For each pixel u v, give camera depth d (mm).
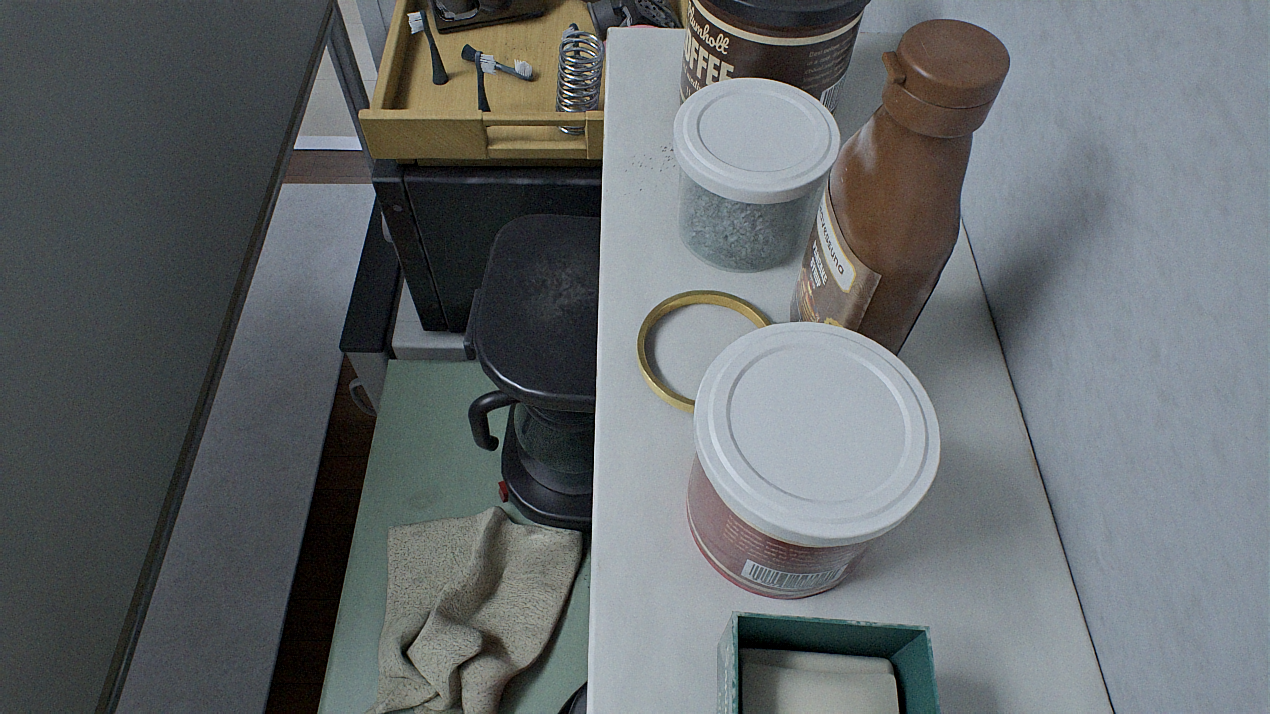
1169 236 293
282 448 1587
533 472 813
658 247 449
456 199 775
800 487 277
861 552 310
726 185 379
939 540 357
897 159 290
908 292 324
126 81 863
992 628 336
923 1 535
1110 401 327
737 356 305
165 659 1364
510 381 593
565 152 731
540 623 760
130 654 896
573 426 710
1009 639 334
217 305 1062
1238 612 258
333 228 1909
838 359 307
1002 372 407
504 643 750
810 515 270
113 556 840
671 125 505
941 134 276
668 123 506
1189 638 280
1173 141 291
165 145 939
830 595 342
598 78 706
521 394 592
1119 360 321
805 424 291
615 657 327
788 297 431
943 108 267
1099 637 332
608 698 318
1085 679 325
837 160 335
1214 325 270
